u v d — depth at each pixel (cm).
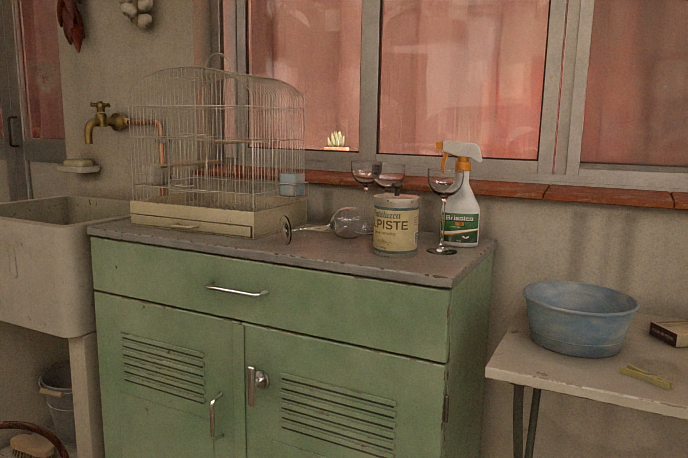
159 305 126.9
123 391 136.8
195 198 155.9
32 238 135.7
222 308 118.3
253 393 112.8
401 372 101.4
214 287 113.6
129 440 138.3
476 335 118.6
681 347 96.4
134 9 157.0
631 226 115.0
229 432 122.9
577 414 125.8
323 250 112.5
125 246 128.6
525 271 126.2
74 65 180.8
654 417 118.7
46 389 165.8
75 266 134.7
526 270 126.0
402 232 106.3
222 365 120.8
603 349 90.3
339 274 104.3
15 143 234.2
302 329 109.8
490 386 134.1
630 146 123.7
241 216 121.6
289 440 115.6
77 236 134.2
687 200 110.1
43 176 231.6
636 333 102.7
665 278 113.7
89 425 143.5
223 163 171.5
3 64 229.8
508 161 137.7
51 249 133.1
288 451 116.0
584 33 123.8
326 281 105.6
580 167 128.9
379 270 99.8
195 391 125.3
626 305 97.0
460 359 107.0
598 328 88.6
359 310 103.4
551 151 132.8
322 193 146.7
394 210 105.5
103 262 132.8
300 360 111.2
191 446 128.7
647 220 113.6
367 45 149.4
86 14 174.9
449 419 103.6
